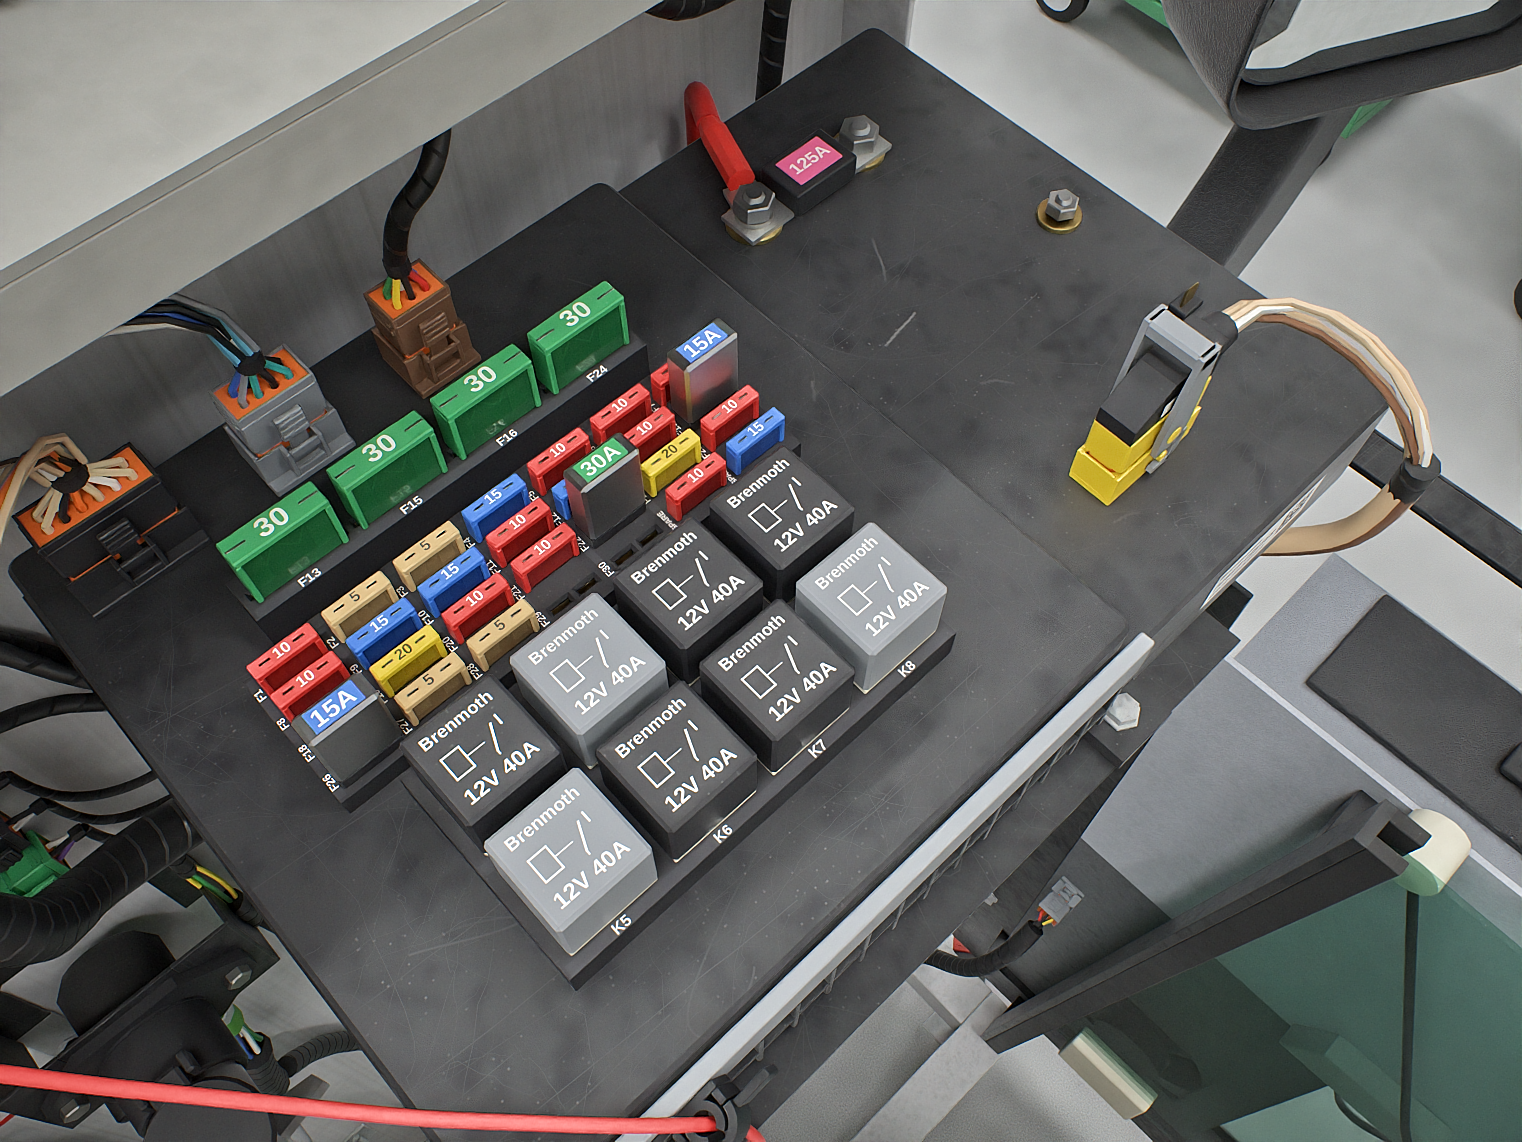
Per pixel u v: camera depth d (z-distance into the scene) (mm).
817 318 436
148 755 351
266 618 356
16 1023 604
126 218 227
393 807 344
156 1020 568
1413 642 707
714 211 459
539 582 367
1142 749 841
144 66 241
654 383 388
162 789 566
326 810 343
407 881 334
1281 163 715
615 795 327
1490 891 663
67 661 450
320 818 342
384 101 250
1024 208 461
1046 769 389
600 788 333
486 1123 292
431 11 248
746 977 323
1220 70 625
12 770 489
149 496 360
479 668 354
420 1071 312
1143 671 424
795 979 324
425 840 340
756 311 425
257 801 344
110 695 359
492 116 441
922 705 359
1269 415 418
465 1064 313
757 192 444
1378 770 678
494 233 481
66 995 578
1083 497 403
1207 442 413
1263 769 749
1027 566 380
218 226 242
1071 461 409
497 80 267
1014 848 396
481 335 420
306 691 338
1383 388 395
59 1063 552
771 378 412
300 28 246
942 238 454
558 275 432
